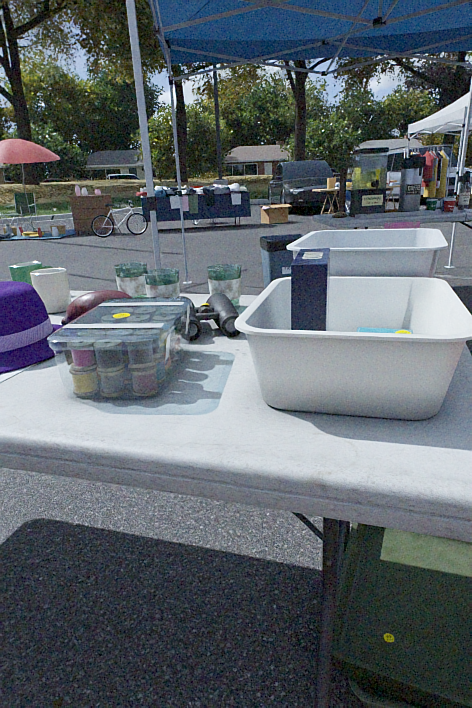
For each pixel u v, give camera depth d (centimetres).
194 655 108.2
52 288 108.3
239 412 58.5
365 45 464.6
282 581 126.5
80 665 107.5
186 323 75.8
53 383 70.1
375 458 47.7
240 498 48.8
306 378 54.9
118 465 52.1
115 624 116.7
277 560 133.4
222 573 129.9
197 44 454.4
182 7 385.7
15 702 100.9
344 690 99.8
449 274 503.4
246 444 51.2
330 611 79.2
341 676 102.4
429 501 42.6
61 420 58.7
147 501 160.9
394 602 111.6
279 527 145.9
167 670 105.3
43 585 129.3
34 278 107.8
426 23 450.0
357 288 78.9
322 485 45.3
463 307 58.2
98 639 113.2
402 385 52.3
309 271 54.0
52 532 148.8
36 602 124.2
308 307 55.5
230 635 112.4
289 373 55.2
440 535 43.6
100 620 118.0
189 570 131.4
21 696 102.0
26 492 169.2
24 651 111.5
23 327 80.2
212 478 48.9
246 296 119.3
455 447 49.1
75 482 173.4
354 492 44.5
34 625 117.8
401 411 53.9
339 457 48.1
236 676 103.3
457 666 97.2
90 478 54.1
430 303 74.2
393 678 88.1
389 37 464.2
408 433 52.1
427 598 112.4
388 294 77.8
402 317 77.9
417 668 97.0
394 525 44.5
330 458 48.0
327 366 53.4
